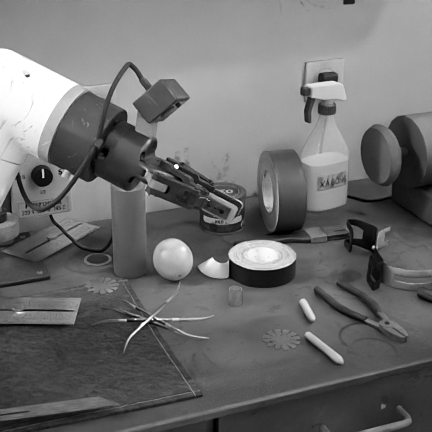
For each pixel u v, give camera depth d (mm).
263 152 1638
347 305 1385
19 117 1062
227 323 1339
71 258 1547
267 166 1616
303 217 1577
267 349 1272
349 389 1222
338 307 1362
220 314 1364
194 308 1382
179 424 1126
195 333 1314
